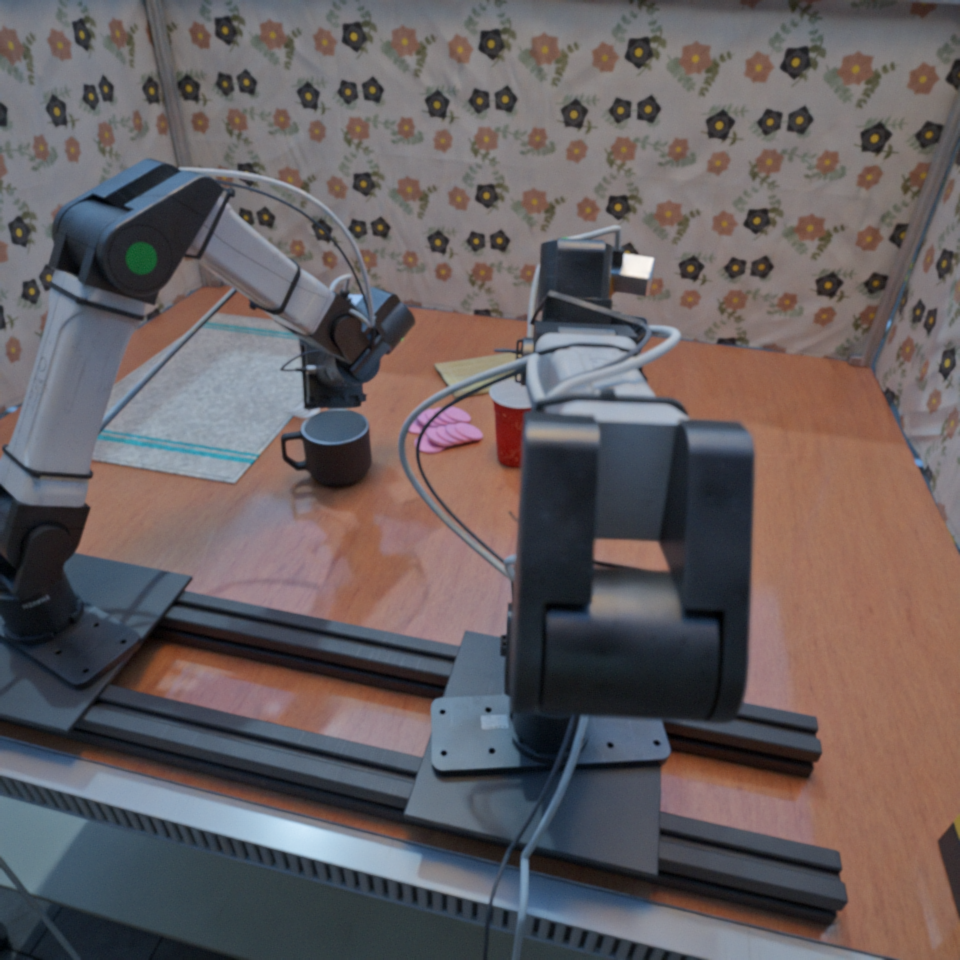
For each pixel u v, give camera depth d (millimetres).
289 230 1444
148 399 1130
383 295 855
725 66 1120
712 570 270
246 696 686
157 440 1035
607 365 361
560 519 271
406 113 1269
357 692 694
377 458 1022
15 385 1100
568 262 521
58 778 613
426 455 1033
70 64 1102
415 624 768
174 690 688
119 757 628
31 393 596
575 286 524
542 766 576
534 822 546
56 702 619
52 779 612
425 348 1320
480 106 1228
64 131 1117
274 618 715
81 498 630
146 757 625
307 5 1199
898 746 662
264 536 877
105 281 571
